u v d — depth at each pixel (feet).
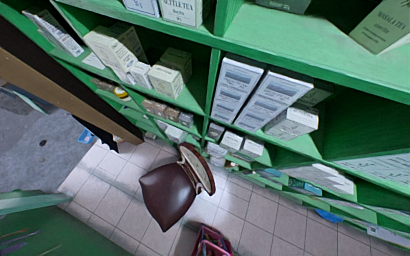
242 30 0.721
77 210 4.728
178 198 3.396
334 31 0.724
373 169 1.146
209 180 2.275
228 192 5.010
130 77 1.623
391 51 0.658
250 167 3.145
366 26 0.635
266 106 1.006
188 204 3.435
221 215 4.699
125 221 4.602
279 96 0.867
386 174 1.159
